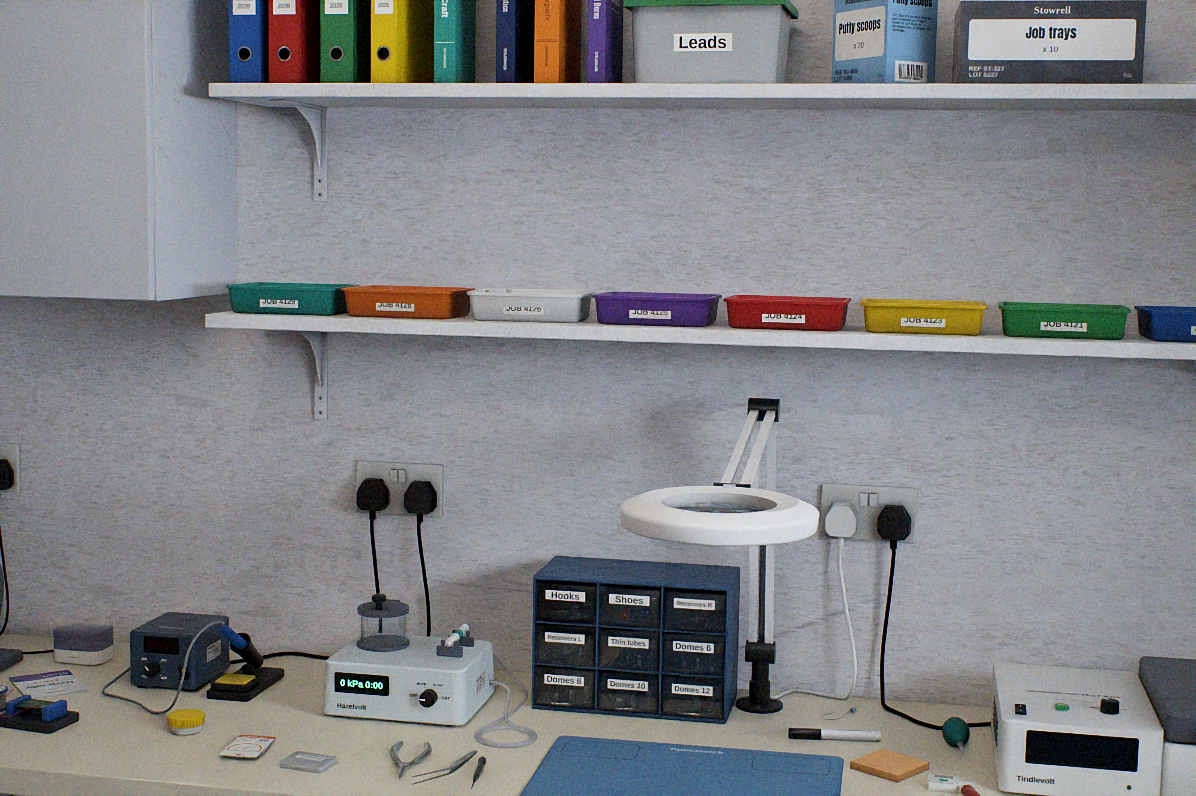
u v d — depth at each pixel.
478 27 2.493
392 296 2.354
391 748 2.182
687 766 2.145
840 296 2.426
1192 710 2.028
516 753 2.195
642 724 2.330
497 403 2.551
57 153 2.329
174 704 2.302
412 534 2.603
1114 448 2.369
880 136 2.389
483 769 2.130
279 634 2.668
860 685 2.482
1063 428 2.381
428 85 2.291
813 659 2.493
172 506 2.682
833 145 2.404
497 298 2.320
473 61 2.450
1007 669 2.289
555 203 2.498
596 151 2.477
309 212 2.580
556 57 2.263
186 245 2.429
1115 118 2.320
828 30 2.388
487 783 2.078
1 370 2.719
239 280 2.616
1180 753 2.015
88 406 2.694
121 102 2.301
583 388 2.520
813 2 2.388
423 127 2.527
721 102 2.296
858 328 2.309
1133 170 2.323
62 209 2.337
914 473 2.431
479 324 2.292
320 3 2.323
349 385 2.597
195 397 2.653
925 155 2.379
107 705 2.375
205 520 2.673
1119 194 2.330
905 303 2.326
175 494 2.679
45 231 2.346
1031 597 2.416
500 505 2.568
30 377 2.710
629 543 2.532
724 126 2.433
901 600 2.456
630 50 2.450
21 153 2.341
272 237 2.597
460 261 2.538
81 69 2.308
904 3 2.208
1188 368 2.337
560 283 2.510
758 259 2.444
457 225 2.533
